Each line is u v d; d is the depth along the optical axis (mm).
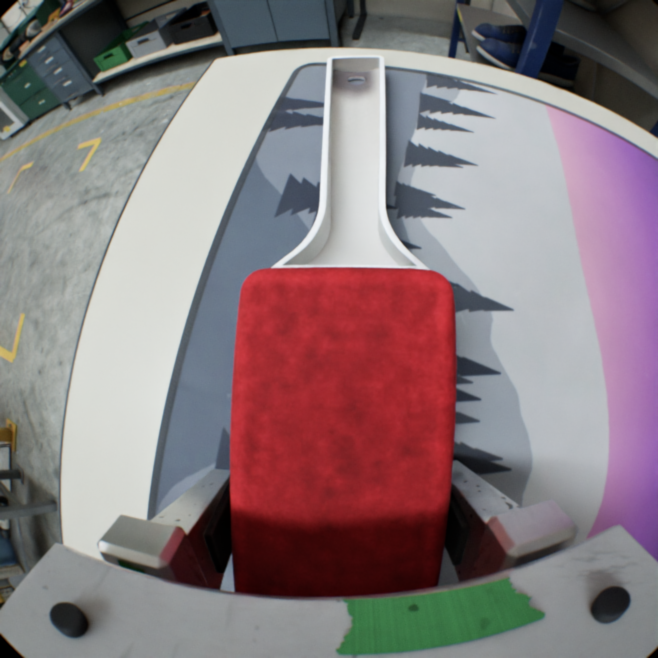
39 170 1497
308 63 147
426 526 59
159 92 1473
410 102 131
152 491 98
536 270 105
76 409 113
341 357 67
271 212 121
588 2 278
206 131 144
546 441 91
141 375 114
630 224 106
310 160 126
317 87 139
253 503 63
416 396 65
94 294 126
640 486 79
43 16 732
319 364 67
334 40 1280
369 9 1456
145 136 1356
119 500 102
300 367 68
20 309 1186
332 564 58
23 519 901
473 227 112
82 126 1536
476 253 109
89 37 1163
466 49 1306
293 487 63
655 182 111
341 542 59
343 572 58
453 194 116
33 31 788
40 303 1170
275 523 62
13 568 553
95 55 1334
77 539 97
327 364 67
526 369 97
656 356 91
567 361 96
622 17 237
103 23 1192
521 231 110
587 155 117
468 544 57
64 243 1239
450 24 1441
